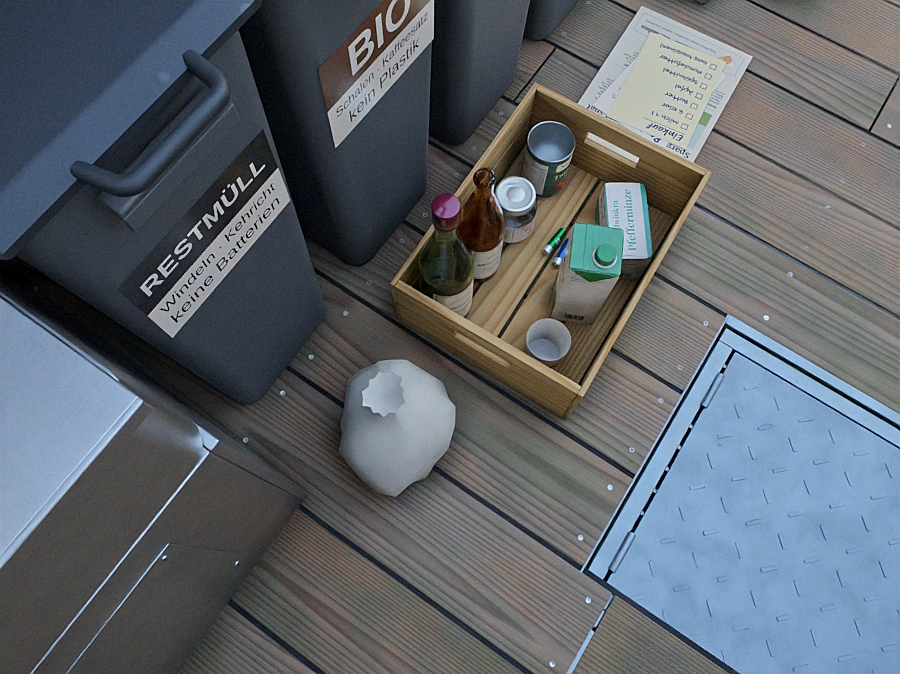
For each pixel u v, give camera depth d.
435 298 0.951
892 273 1.113
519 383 0.992
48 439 0.431
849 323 1.081
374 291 1.085
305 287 0.924
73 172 0.445
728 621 0.934
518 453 1.002
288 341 0.982
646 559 0.959
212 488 0.649
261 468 0.740
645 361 1.054
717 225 1.137
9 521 0.414
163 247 0.591
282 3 0.560
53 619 0.516
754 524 0.977
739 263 1.114
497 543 0.959
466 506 0.975
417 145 0.984
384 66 0.758
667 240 0.968
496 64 1.087
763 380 1.052
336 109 0.720
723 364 1.059
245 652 0.906
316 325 1.048
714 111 1.208
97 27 0.471
